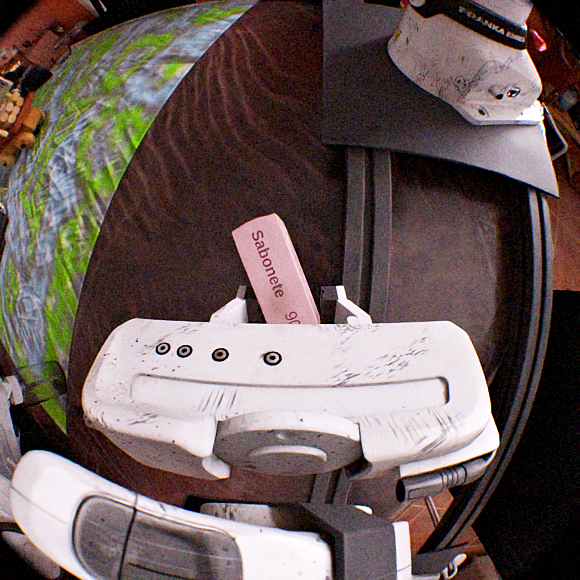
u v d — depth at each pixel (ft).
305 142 0.865
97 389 0.301
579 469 0.270
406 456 0.259
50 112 1.203
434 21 0.359
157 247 0.954
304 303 0.532
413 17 0.412
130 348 0.396
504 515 0.554
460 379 0.329
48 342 1.091
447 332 0.411
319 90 0.856
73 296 1.039
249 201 0.895
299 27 0.871
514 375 0.642
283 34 0.883
